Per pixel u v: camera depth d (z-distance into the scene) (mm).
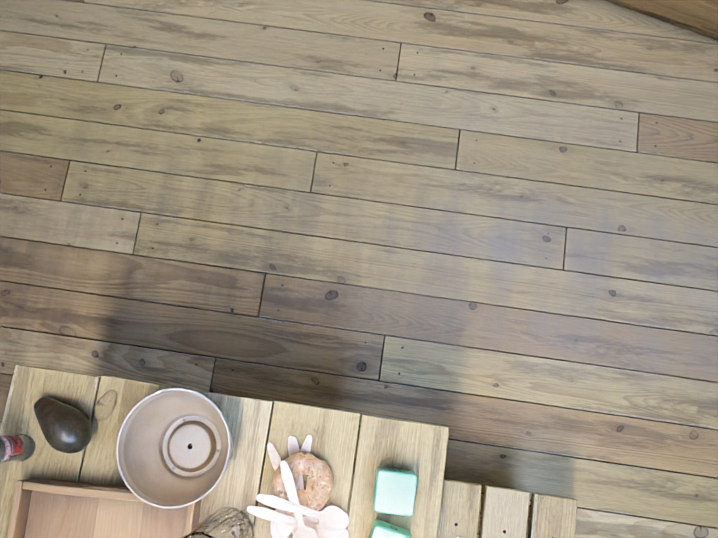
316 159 1977
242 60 2039
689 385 1842
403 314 1886
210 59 2040
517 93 2011
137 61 2041
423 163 1971
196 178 1968
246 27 2060
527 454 1811
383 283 1904
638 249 1916
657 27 2049
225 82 2025
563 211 1940
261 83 2024
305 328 1881
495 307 1888
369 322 1882
